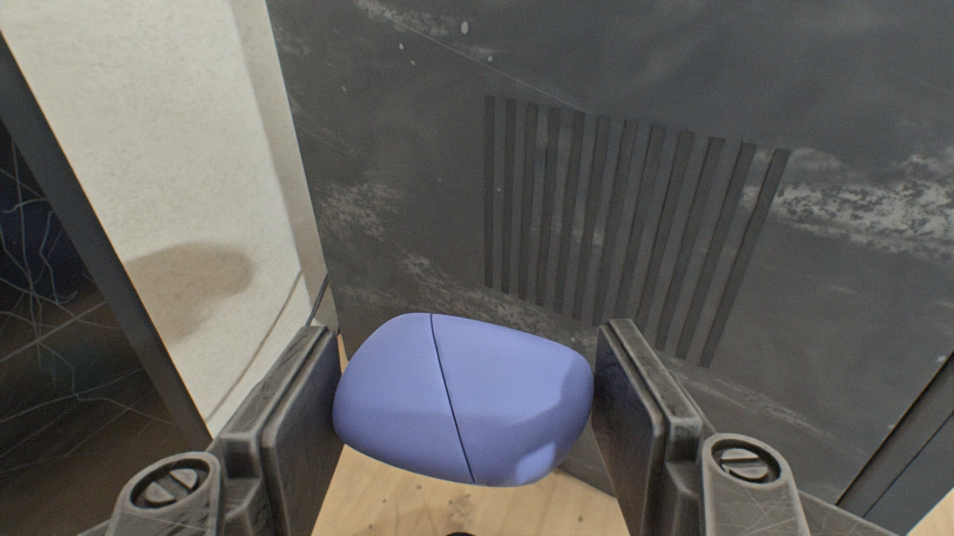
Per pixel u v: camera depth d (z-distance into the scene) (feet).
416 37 0.796
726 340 0.781
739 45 0.577
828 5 0.519
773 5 0.542
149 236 1.028
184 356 1.177
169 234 1.068
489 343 0.302
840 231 0.620
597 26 0.646
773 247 0.672
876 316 0.648
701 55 0.602
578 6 0.646
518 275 0.943
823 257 0.645
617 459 0.323
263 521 0.247
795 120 0.585
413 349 0.305
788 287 0.689
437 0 0.745
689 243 0.730
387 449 0.291
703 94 0.622
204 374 1.244
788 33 0.547
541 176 0.806
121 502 0.208
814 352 0.717
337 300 1.335
